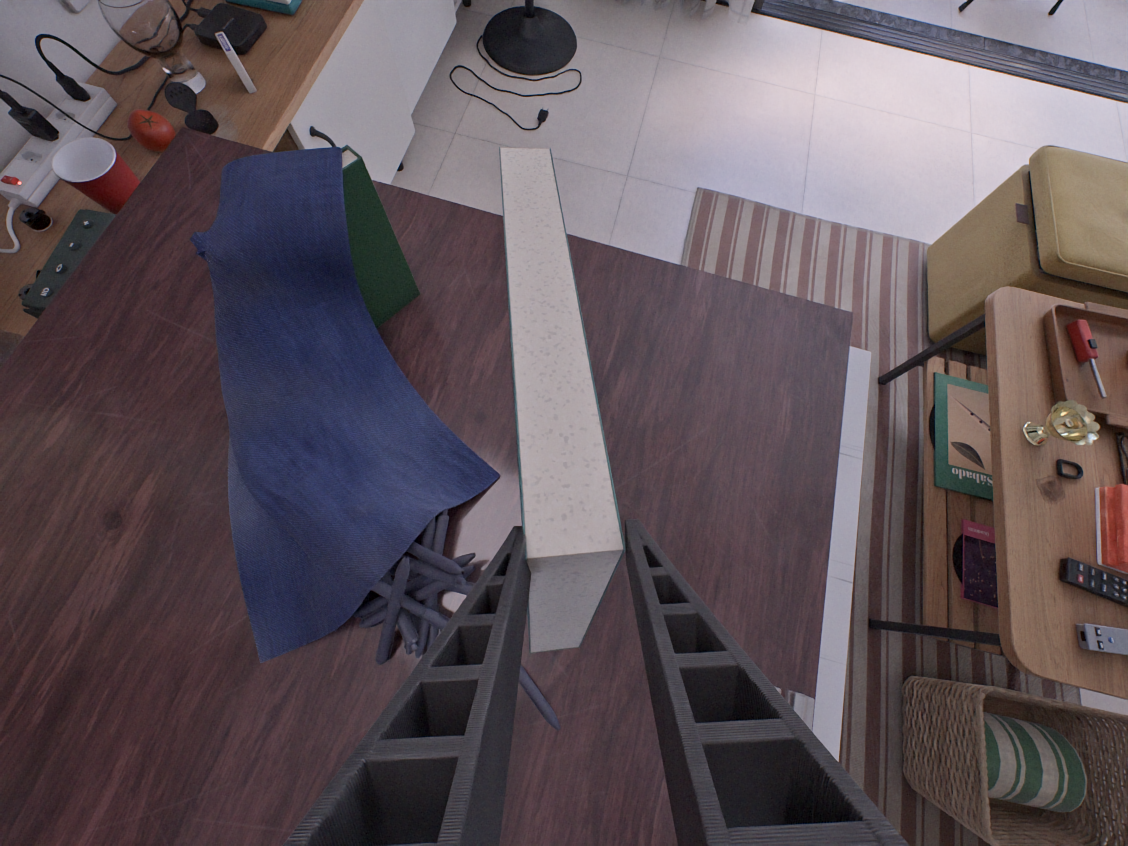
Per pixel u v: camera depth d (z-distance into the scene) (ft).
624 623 1.580
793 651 1.589
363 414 1.643
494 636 0.280
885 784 3.530
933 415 3.905
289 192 1.230
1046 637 2.619
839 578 1.685
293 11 3.224
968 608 3.446
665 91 5.665
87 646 1.455
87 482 1.604
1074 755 3.246
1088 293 3.693
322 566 1.380
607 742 1.470
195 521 1.589
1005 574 2.731
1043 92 6.124
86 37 2.940
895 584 3.997
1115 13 6.761
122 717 1.405
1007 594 2.690
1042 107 6.032
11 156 2.734
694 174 5.291
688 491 1.736
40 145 2.661
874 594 3.959
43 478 1.599
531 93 5.507
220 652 1.474
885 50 6.171
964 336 3.686
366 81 3.774
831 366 1.941
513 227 0.665
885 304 4.886
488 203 4.975
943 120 5.835
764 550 1.688
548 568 0.428
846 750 3.584
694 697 0.255
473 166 5.115
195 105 2.882
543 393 0.500
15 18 2.608
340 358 1.555
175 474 1.632
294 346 1.415
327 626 1.441
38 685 1.416
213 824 1.341
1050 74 6.217
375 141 4.102
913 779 3.441
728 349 1.933
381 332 1.852
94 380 1.715
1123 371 3.188
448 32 5.138
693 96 5.671
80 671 1.434
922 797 3.522
